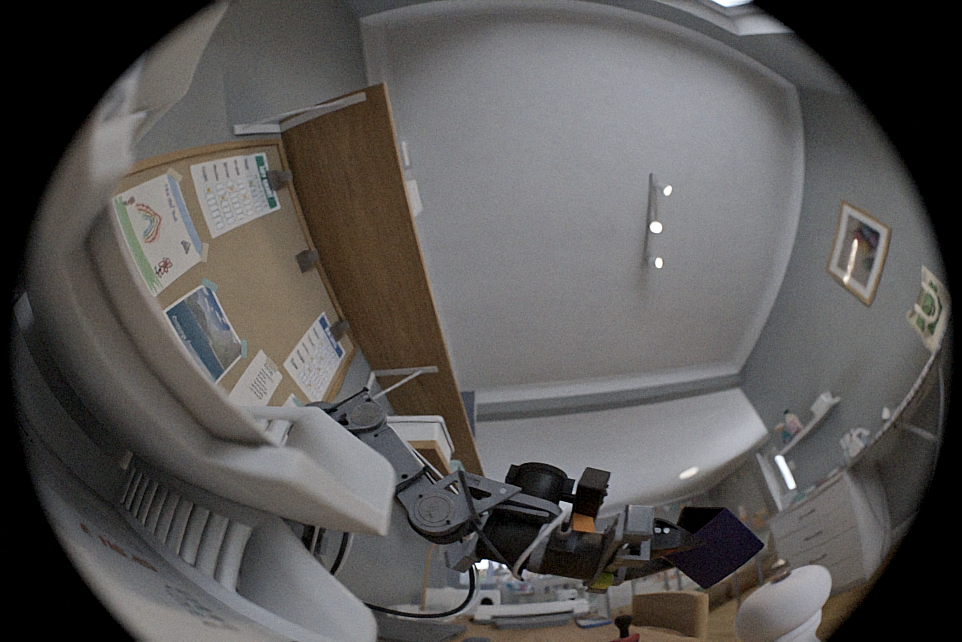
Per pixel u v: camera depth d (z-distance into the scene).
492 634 0.409
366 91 0.366
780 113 0.543
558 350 1.960
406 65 0.755
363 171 0.501
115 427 0.083
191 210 0.241
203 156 0.222
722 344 1.912
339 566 0.181
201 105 0.159
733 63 0.420
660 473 3.768
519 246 1.457
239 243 0.362
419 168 1.160
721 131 0.833
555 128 1.008
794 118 0.493
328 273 0.673
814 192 0.735
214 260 0.311
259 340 0.425
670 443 3.038
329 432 0.169
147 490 0.109
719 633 0.612
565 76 0.796
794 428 1.196
